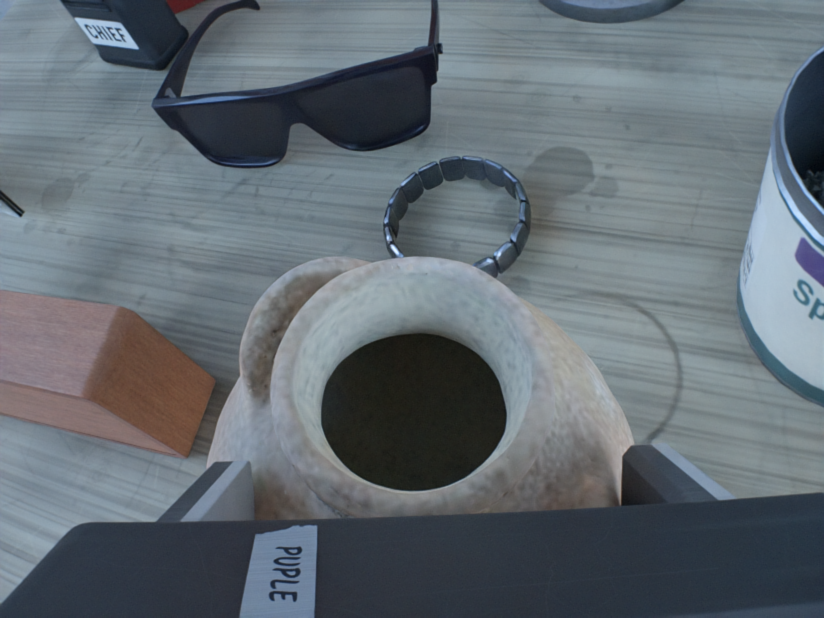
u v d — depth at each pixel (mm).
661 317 295
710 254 302
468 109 374
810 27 345
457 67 391
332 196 370
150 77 458
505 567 71
